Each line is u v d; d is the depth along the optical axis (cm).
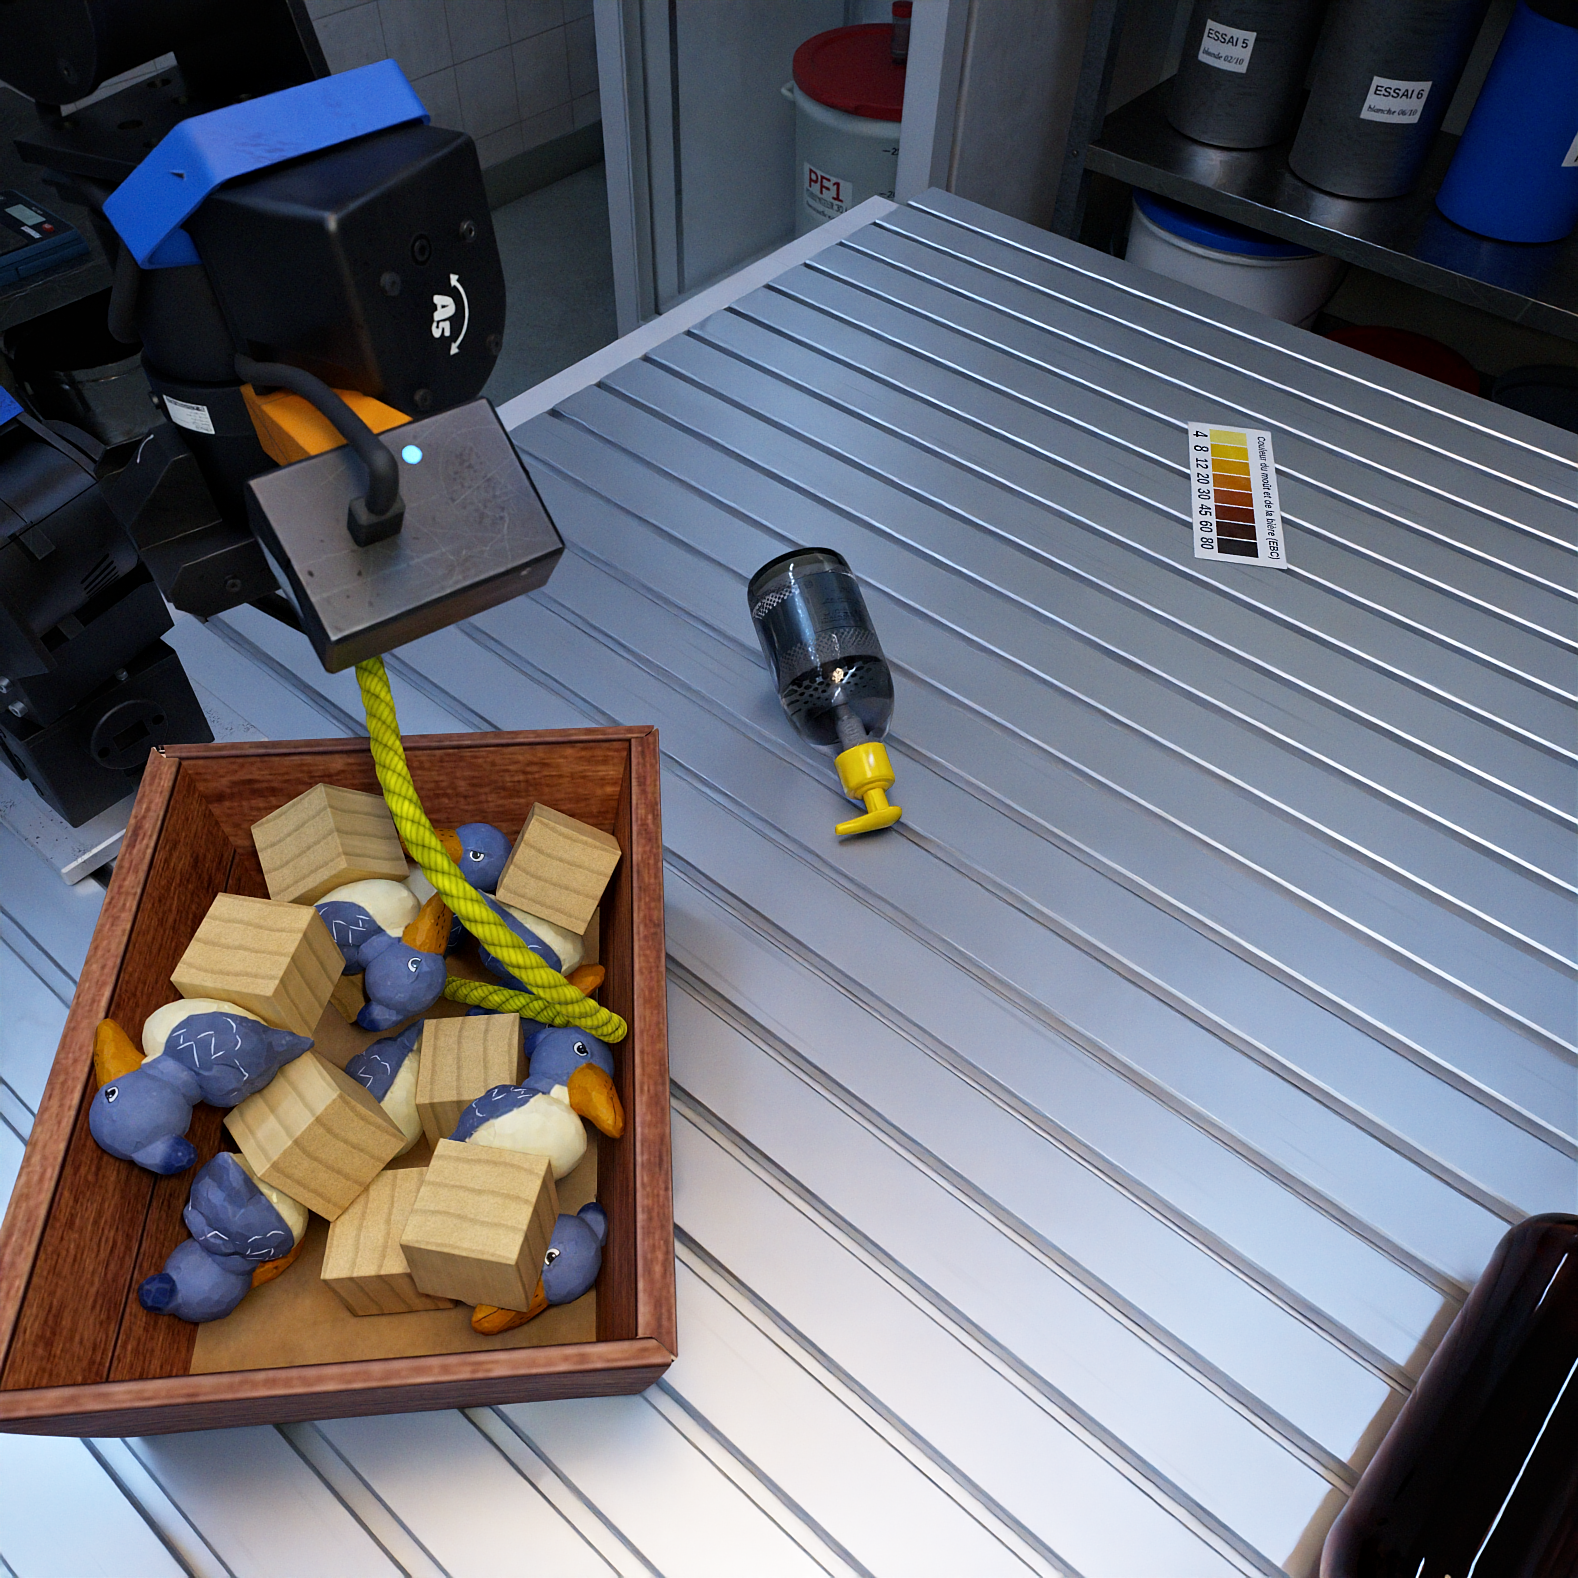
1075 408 97.3
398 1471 49.3
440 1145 47.7
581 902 57.4
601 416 94.8
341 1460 50.6
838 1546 48.2
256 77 38.2
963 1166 57.9
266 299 35.1
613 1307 48.2
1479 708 77.8
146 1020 49.1
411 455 32.9
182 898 56.6
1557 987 65.0
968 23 161.9
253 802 60.2
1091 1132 59.2
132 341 40.4
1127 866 69.2
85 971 50.9
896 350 101.8
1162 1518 49.0
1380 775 74.0
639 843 55.9
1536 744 76.5
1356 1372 52.7
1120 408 97.5
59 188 37.5
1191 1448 50.7
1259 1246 56.0
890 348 102.0
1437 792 73.3
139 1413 42.2
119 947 51.7
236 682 76.1
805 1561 47.8
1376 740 75.8
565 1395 49.4
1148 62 202.4
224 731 71.7
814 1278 54.5
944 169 172.7
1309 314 186.7
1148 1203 58.1
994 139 178.6
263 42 37.3
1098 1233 56.1
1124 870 69.1
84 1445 49.6
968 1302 54.0
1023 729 75.5
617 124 201.4
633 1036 49.8
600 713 75.7
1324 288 189.8
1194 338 104.3
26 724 62.8
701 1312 53.4
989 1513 50.0
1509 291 157.7
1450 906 68.8
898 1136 59.3
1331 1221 56.8
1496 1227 56.8
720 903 68.3
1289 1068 61.8
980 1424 51.0
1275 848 70.3
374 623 32.0
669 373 100.1
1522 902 68.4
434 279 36.0
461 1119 49.5
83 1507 48.2
